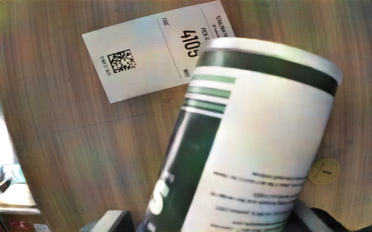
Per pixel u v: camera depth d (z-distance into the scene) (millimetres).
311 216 79
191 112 80
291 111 71
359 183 229
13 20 178
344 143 218
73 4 180
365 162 224
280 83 71
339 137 216
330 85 76
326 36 197
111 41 188
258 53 71
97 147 205
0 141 1053
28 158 203
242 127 72
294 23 193
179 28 189
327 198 229
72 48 187
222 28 191
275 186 73
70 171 208
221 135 73
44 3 177
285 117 71
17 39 182
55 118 198
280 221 78
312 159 80
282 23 193
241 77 73
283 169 73
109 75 193
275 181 73
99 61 190
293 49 70
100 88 195
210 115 75
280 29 194
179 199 76
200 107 78
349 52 201
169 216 77
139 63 193
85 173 209
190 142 78
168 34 189
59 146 203
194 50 193
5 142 1056
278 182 73
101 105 198
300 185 79
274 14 191
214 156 73
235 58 74
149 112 202
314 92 73
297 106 72
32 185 209
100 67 191
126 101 199
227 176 72
